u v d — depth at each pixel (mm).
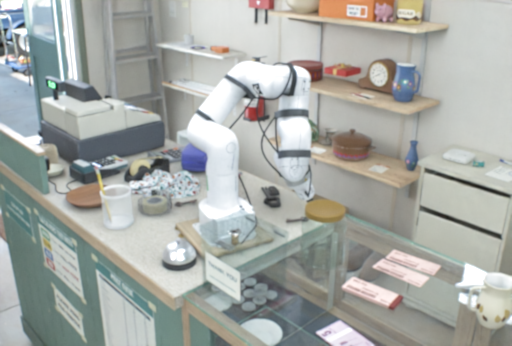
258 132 3573
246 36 3425
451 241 2310
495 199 2111
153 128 1980
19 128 5265
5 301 2606
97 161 1798
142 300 1329
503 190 2063
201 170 1777
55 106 1884
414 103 2464
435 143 2622
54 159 1826
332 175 3182
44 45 4020
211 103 1379
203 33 3737
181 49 3637
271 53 3299
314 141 3046
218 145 1273
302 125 1363
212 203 1338
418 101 2500
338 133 2841
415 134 2680
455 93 2478
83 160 1741
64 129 1871
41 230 1792
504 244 2129
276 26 3210
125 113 1889
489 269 2206
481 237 2198
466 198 2206
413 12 2322
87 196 1611
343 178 3124
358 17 2477
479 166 2253
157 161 1801
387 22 2415
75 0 3562
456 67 2441
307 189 1472
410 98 2477
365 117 2898
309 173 1473
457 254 2303
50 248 1768
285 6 3117
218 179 1306
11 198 1967
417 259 1295
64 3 3577
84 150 1805
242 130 3690
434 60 2514
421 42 2540
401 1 2331
